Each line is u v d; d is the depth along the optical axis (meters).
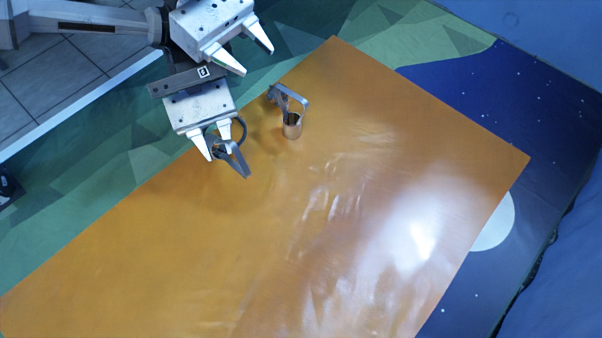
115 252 0.653
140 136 0.779
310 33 0.936
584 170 0.737
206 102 0.636
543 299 0.515
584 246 0.531
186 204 0.700
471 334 0.586
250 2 0.540
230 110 0.641
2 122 1.745
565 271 0.521
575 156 0.753
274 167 0.740
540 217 0.686
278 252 0.654
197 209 0.695
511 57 0.895
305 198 0.706
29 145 0.768
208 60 0.526
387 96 0.831
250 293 0.619
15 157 0.754
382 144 0.767
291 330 0.590
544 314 0.484
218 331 0.589
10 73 1.905
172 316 0.600
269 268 0.640
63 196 0.709
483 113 0.809
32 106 1.793
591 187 0.668
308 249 0.657
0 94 1.833
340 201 0.703
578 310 0.415
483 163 0.744
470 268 0.639
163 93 0.571
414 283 0.626
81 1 2.198
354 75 0.863
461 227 0.676
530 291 0.582
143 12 0.563
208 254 0.652
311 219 0.685
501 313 0.602
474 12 0.932
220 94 0.640
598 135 0.780
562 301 0.460
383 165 0.742
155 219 0.685
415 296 0.616
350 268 0.640
